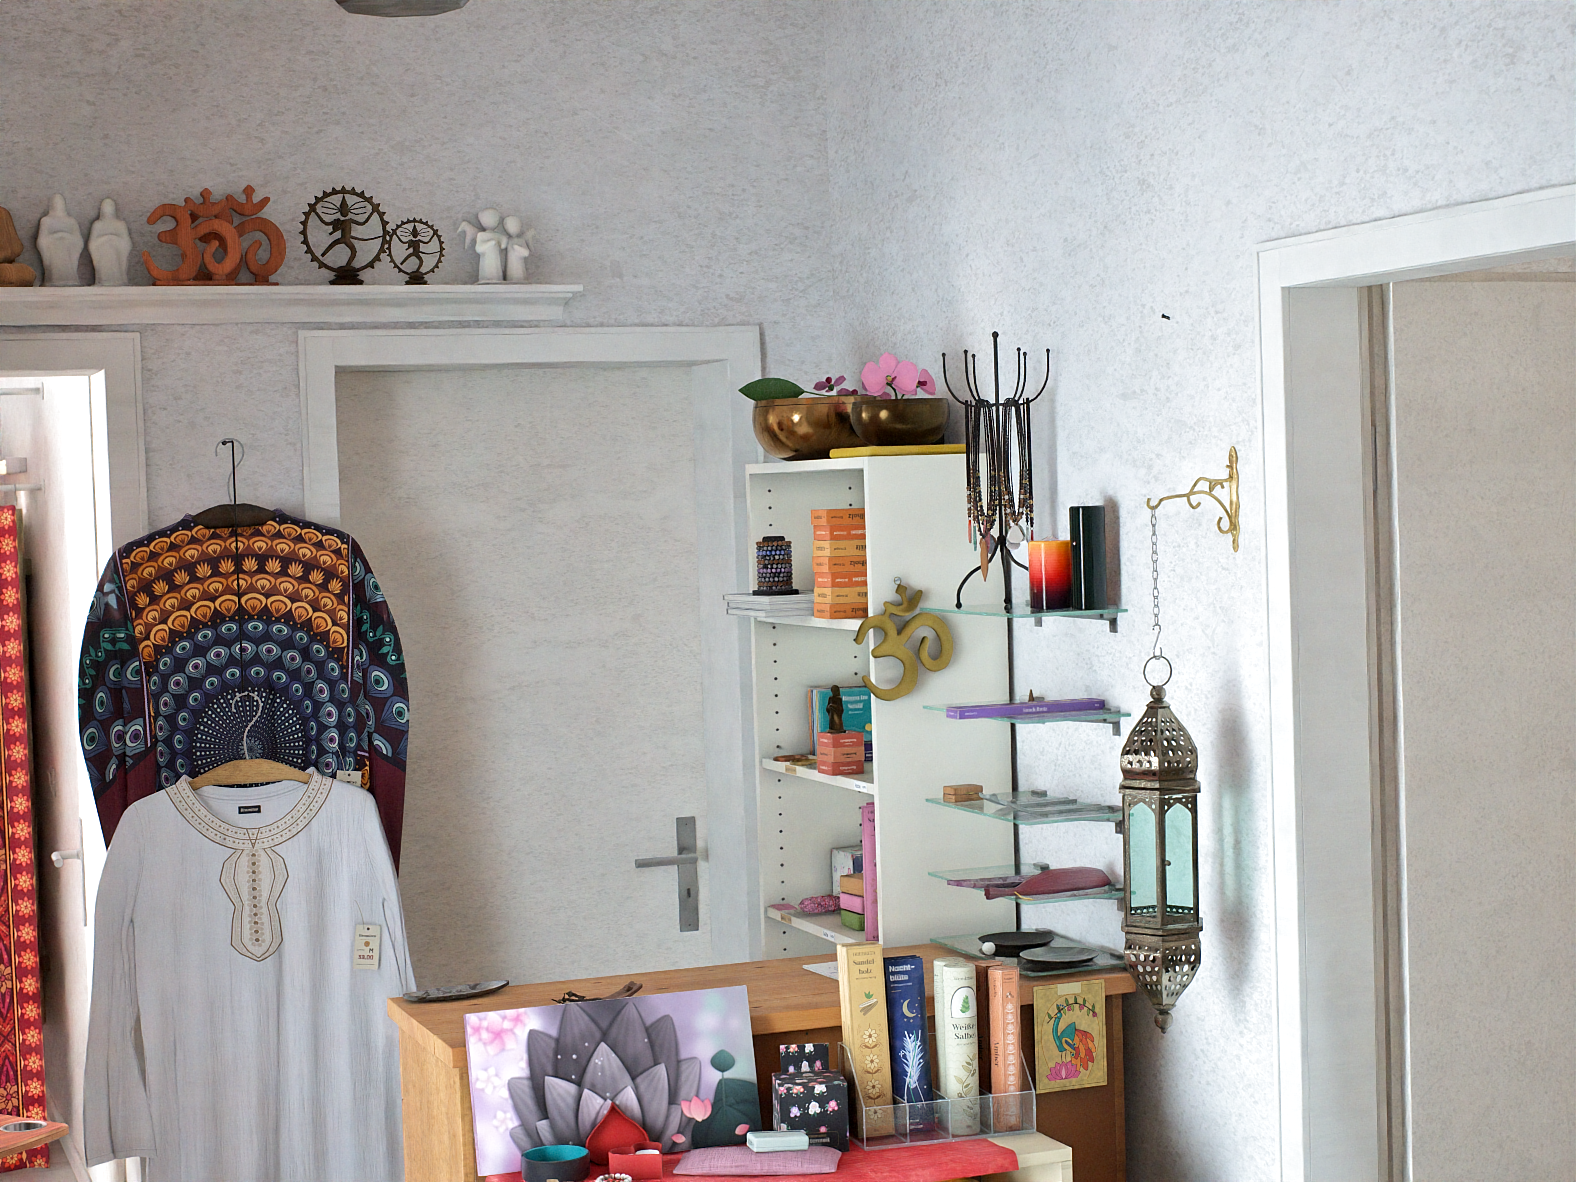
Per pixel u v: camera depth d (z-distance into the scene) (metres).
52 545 7.143
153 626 4.630
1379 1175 3.705
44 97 4.607
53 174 4.616
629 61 4.994
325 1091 4.715
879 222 4.923
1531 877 3.772
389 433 5.054
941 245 4.668
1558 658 3.780
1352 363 3.643
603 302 4.987
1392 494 3.685
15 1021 7.288
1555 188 3.026
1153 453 3.983
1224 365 3.776
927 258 4.727
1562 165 3.041
